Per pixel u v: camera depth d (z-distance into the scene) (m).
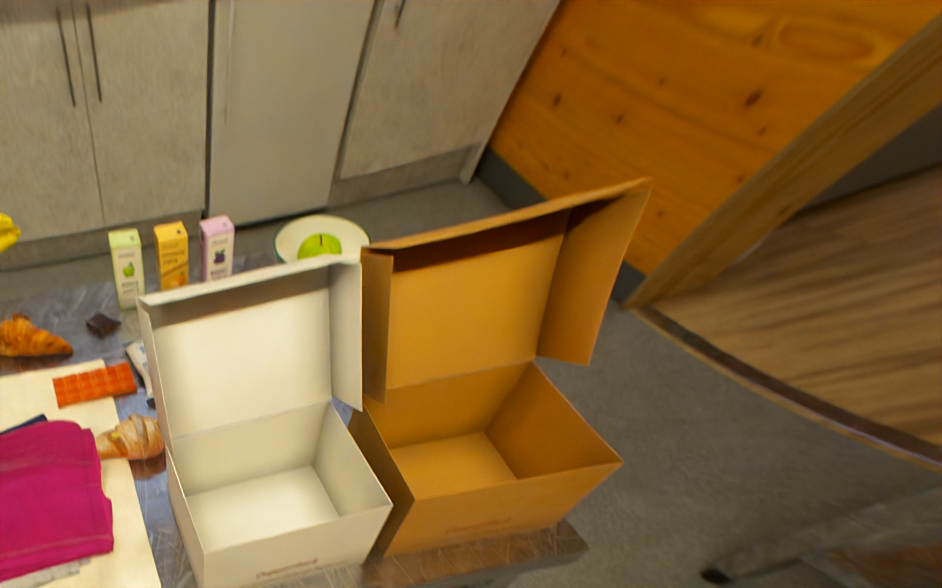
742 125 1.979
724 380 2.017
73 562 0.721
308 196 2.608
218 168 2.417
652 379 2.042
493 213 2.615
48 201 2.353
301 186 2.563
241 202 2.554
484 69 2.414
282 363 0.675
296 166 2.490
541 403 0.719
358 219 2.674
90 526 0.745
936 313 2.082
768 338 2.094
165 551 0.750
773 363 2.038
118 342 0.980
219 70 2.160
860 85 1.829
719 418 1.938
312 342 0.672
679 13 2.120
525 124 2.530
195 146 2.317
